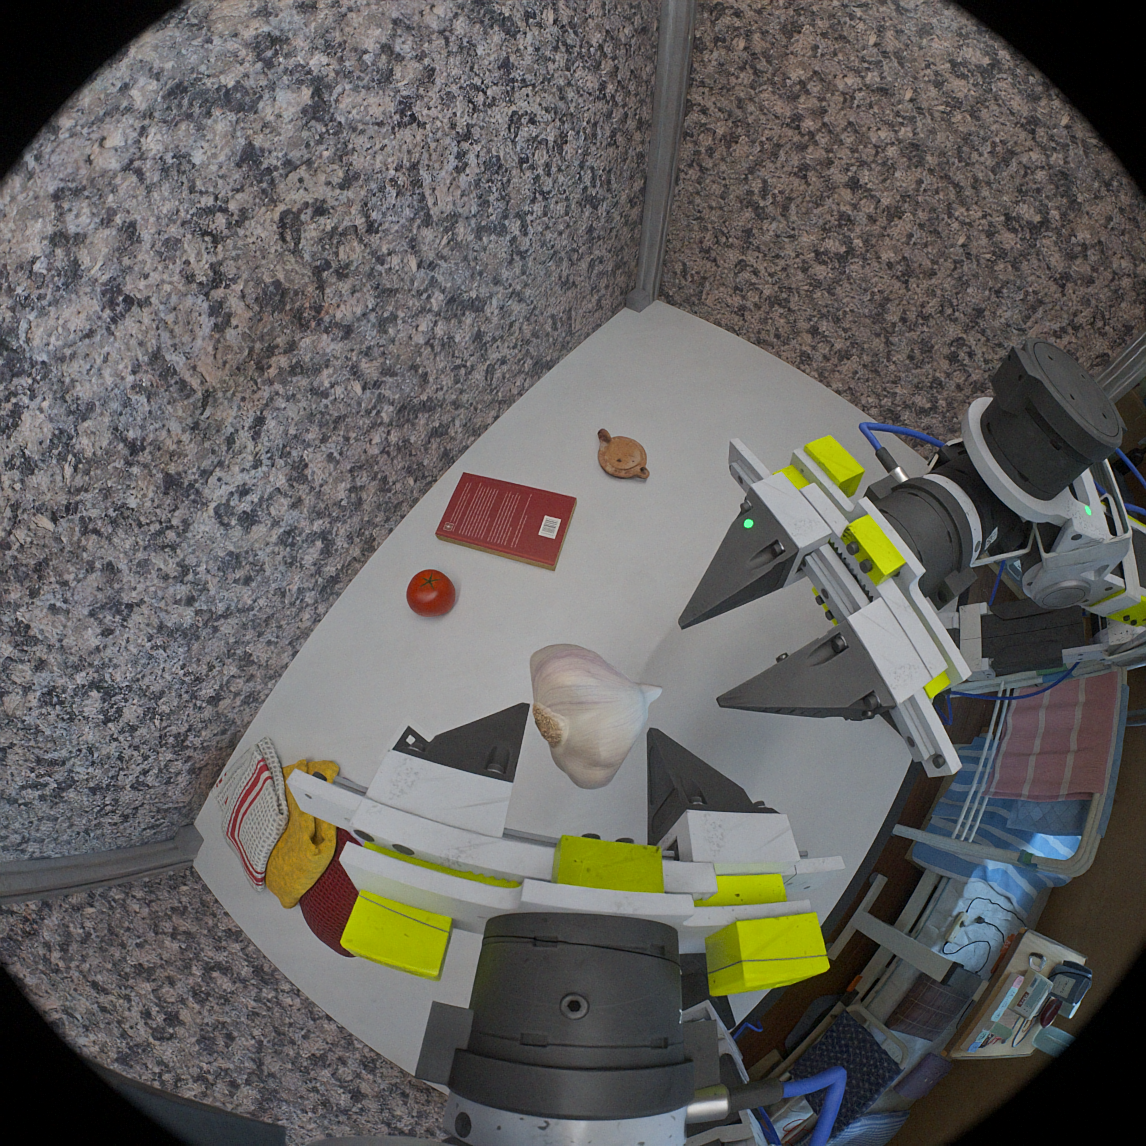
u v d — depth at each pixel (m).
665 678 0.490
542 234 0.422
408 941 0.077
